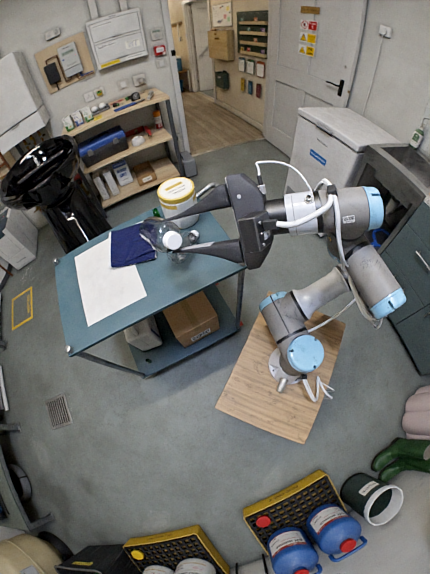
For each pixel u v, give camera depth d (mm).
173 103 1607
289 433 602
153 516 934
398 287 281
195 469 1078
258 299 1503
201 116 2785
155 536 839
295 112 1690
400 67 630
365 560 404
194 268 684
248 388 670
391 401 1149
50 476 997
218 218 1815
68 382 1304
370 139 954
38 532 731
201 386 1289
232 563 762
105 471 1057
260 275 1576
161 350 1228
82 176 1445
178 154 1713
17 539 461
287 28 995
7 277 1708
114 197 1862
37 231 1925
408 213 883
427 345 1026
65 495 945
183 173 1911
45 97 976
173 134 1525
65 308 650
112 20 647
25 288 1651
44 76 810
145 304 642
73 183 1283
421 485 650
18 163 941
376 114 1077
